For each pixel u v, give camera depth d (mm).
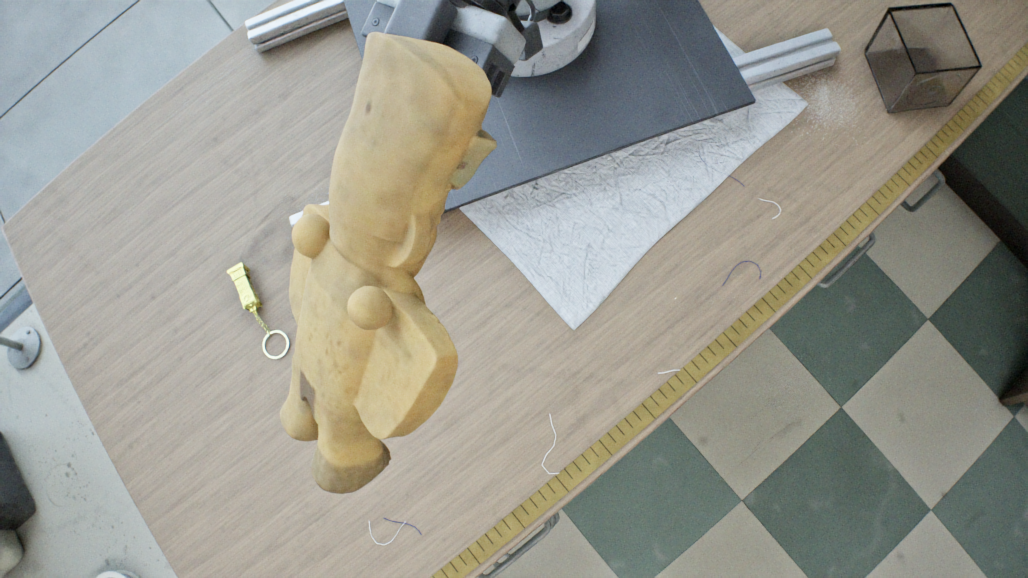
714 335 619
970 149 1406
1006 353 1421
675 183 664
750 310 621
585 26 643
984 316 1451
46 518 783
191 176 731
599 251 653
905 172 640
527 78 673
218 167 729
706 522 1406
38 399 830
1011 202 1390
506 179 645
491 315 648
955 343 1443
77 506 783
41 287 716
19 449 814
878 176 644
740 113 678
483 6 338
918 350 1450
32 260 728
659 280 640
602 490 1449
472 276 661
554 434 611
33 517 785
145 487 638
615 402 613
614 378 619
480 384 631
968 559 1310
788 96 677
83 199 742
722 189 658
